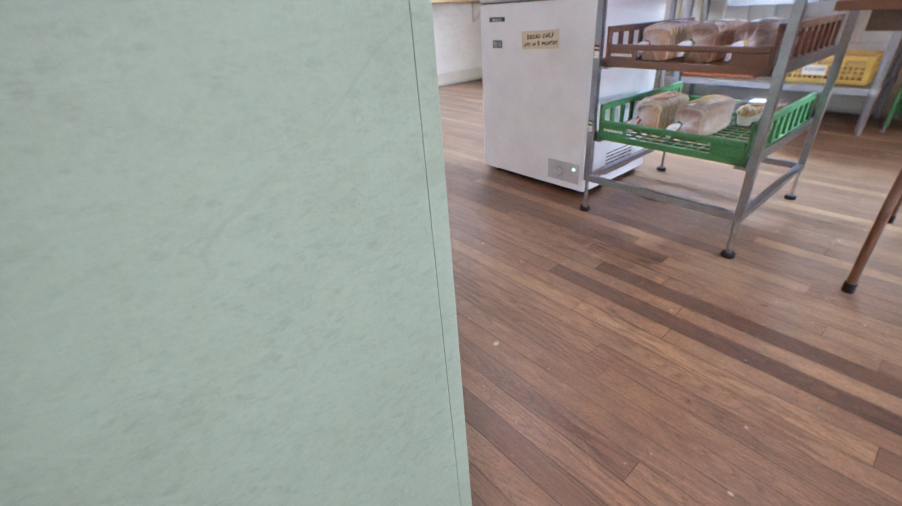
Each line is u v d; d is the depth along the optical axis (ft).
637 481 2.542
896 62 8.735
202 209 0.770
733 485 2.484
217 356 0.884
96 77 0.614
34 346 0.674
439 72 16.315
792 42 3.567
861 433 2.725
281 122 0.809
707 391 3.092
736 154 4.267
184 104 0.697
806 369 3.215
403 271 1.148
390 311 1.167
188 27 0.665
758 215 5.498
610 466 2.636
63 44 0.581
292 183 0.864
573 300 4.143
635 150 6.819
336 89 0.857
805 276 4.265
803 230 5.089
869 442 2.668
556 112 6.032
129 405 0.801
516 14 5.917
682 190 6.344
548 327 3.819
